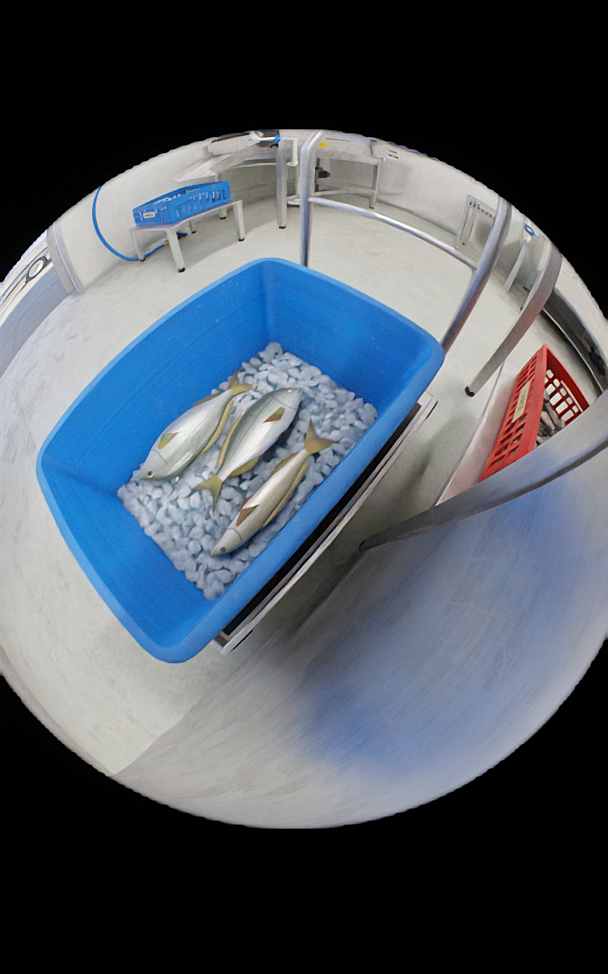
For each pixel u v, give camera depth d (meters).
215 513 0.506
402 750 0.051
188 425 0.507
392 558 0.276
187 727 0.317
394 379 0.468
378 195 1.405
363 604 0.242
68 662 0.537
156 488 0.512
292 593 0.644
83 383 0.827
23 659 0.475
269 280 0.457
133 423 0.452
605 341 0.367
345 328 0.454
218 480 0.504
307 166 0.219
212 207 0.786
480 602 0.092
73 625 0.586
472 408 0.792
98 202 0.403
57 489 0.310
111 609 0.252
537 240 0.484
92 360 0.859
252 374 0.591
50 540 0.660
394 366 0.446
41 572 0.626
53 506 0.284
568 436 0.104
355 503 0.491
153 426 0.499
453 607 0.110
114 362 0.347
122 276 1.057
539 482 0.127
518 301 1.072
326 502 0.289
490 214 0.592
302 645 0.301
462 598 0.108
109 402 0.380
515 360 0.879
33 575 0.619
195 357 0.475
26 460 0.741
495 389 0.554
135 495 0.511
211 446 0.533
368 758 0.058
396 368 0.447
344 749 0.073
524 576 0.074
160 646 0.243
